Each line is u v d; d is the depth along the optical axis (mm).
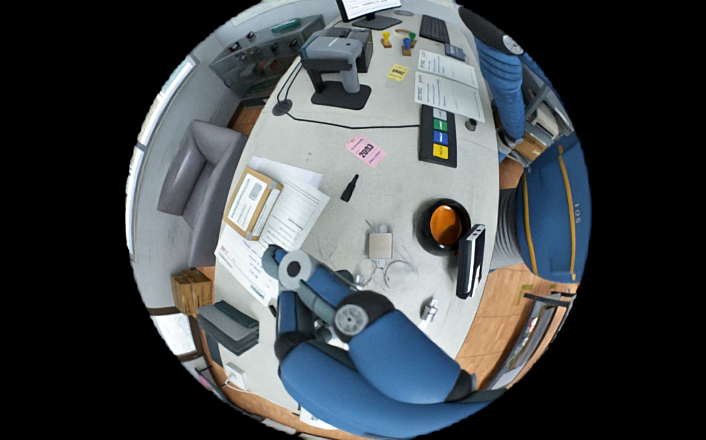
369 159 431
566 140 225
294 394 73
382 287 388
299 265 126
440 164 410
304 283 117
